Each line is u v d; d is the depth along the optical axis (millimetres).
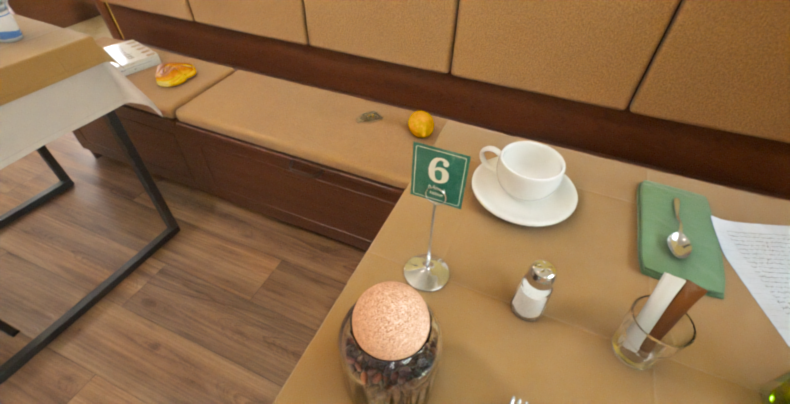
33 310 1327
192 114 1326
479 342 453
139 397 1132
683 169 1191
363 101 1385
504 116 1320
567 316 477
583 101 1141
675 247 536
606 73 1066
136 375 1175
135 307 1334
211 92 1426
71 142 1985
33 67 963
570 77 1111
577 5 993
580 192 632
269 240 1543
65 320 1266
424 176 411
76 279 1413
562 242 559
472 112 1360
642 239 548
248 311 1325
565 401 408
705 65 967
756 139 1065
